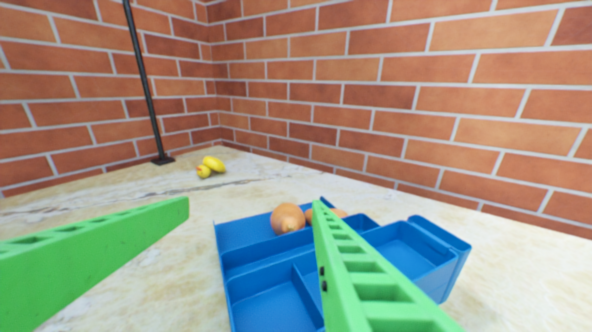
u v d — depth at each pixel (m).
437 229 0.277
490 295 0.313
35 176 0.622
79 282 0.062
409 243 0.287
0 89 0.540
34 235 0.059
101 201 0.522
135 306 0.283
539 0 0.432
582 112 0.447
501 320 0.280
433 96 0.577
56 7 0.584
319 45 0.702
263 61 0.841
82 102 0.669
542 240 0.433
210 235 0.418
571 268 0.366
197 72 0.953
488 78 0.508
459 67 0.530
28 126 0.591
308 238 0.330
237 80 0.947
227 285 0.190
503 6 0.461
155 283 0.316
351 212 0.509
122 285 0.311
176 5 0.824
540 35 0.445
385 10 0.576
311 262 0.237
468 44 0.509
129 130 0.789
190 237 0.411
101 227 0.069
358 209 0.522
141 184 0.613
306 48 0.729
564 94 0.452
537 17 0.440
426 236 0.260
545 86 0.463
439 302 0.254
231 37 0.891
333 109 0.744
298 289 0.217
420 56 0.566
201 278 0.326
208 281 0.322
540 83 0.466
